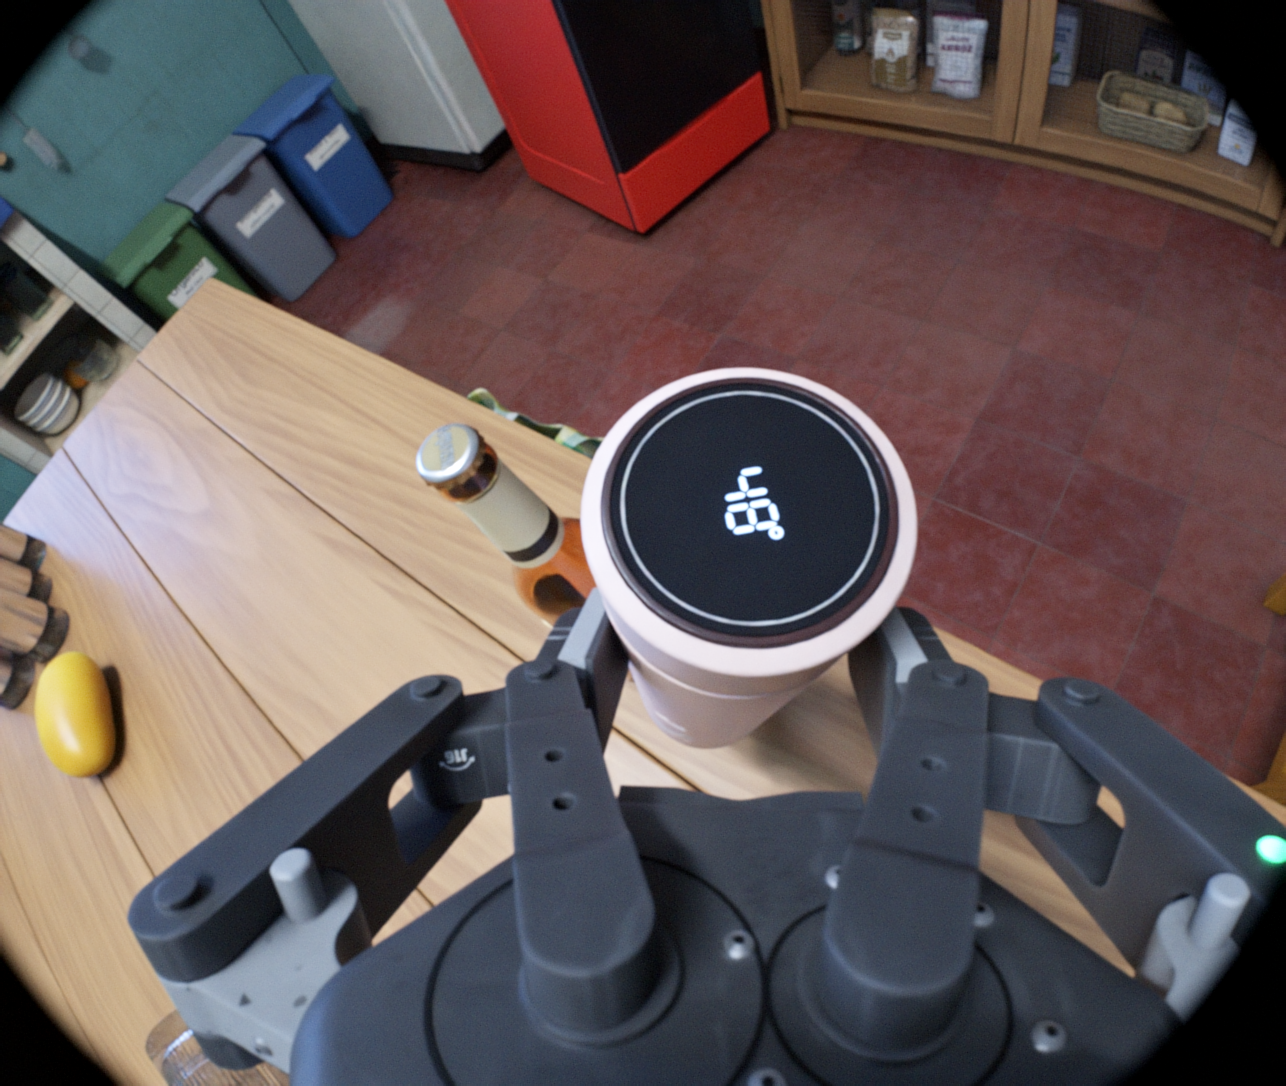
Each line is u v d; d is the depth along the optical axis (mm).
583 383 1572
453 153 2142
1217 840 61
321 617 500
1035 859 294
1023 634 1025
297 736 457
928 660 115
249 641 513
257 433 634
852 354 1372
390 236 2164
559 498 481
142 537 622
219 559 568
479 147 2030
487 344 1746
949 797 68
